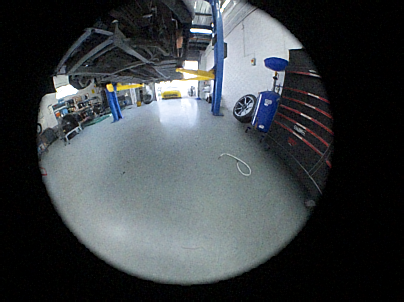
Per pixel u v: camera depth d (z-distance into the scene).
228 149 0.902
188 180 0.606
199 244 0.223
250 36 0.715
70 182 0.341
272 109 0.704
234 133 1.222
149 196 0.480
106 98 1.514
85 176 0.487
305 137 0.257
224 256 0.135
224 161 0.753
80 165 0.586
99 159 0.738
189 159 0.802
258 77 1.093
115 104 2.004
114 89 1.604
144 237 0.238
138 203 0.423
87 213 0.218
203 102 4.041
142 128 1.470
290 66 0.223
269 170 0.566
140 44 0.364
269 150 0.809
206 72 1.339
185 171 0.682
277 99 0.584
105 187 0.466
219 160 0.769
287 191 0.323
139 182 0.571
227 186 0.530
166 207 0.423
